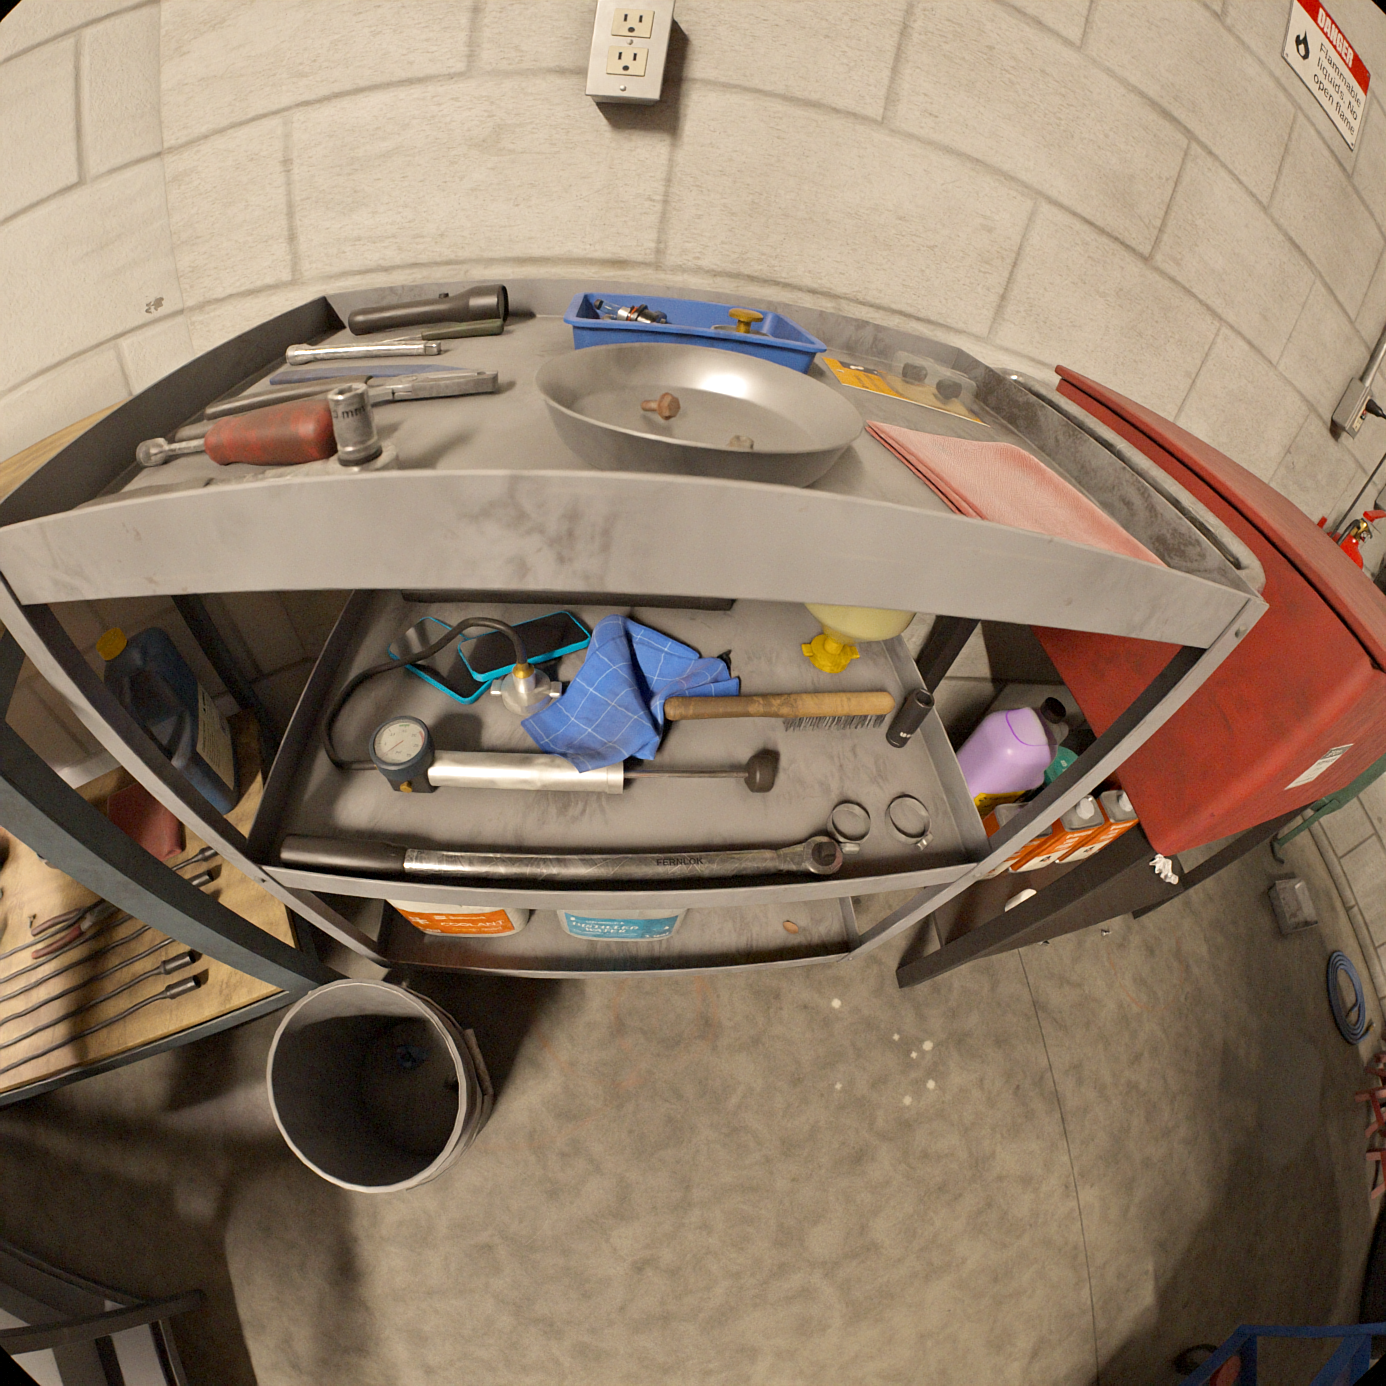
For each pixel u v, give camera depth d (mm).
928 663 834
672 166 368
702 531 162
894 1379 341
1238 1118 580
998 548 174
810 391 251
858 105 315
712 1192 580
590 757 476
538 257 424
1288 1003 760
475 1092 497
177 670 520
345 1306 333
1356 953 835
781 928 771
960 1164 613
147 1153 367
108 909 432
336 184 314
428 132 300
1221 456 484
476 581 167
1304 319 382
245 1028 588
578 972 650
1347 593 219
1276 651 268
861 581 182
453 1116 596
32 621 134
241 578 149
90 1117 348
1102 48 202
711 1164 611
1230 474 361
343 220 345
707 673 590
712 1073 712
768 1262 504
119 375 338
